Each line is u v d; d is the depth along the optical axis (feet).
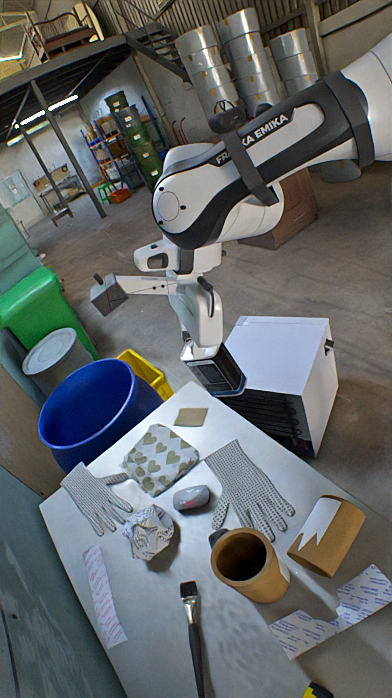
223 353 1.912
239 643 1.583
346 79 0.711
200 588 1.930
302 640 1.447
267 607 1.693
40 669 1.258
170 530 2.245
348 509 1.685
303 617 1.564
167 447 2.861
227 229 1.214
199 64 11.171
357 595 1.519
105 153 31.431
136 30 17.883
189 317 1.704
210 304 1.508
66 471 3.797
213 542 2.076
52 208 37.304
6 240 8.947
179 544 2.218
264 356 4.814
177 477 2.624
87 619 2.032
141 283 1.689
